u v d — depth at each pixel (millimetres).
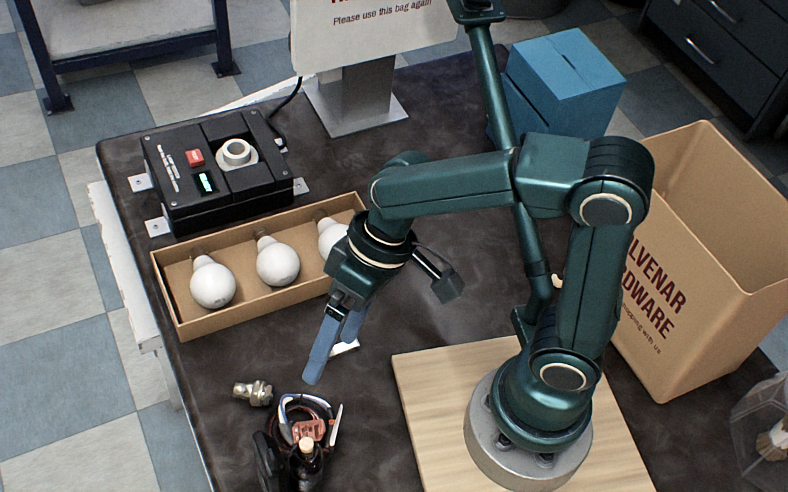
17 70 2478
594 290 640
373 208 719
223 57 2525
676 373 934
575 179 571
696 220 1020
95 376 1869
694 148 986
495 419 848
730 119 2690
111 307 1988
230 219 1093
